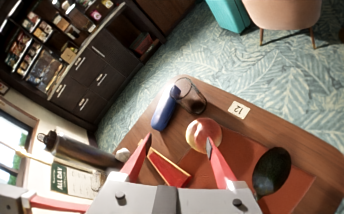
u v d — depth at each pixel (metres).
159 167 0.403
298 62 1.007
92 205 0.072
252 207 0.076
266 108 1.022
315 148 0.222
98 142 2.126
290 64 1.046
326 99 0.760
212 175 0.326
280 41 1.197
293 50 1.077
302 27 0.838
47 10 1.652
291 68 1.027
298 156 0.238
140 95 2.062
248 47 1.394
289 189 0.218
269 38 1.288
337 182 0.162
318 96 0.807
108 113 2.366
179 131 0.446
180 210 0.077
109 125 2.165
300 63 0.992
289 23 0.865
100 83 2.149
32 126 1.408
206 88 0.468
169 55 2.153
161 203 0.079
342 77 0.720
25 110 1.380
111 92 2.300
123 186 0.092
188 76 0.544
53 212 0.749
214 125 0.323
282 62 1.100
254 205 0.077
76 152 0.382
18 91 1.478
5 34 1.291
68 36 1.821
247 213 0.072
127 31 2.510
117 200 0.079
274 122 0.302
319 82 0.836
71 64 1.797
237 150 0.322
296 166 0.232
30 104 1.550
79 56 1.836
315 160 0.212
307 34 1.042
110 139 1.973
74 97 1.996
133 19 2.275
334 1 0.928
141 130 0.545
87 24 1.842
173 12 2.321
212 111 0.415
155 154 0.432
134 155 0.151
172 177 0.366
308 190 0.194
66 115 1.980
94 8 2.053
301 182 0.210
